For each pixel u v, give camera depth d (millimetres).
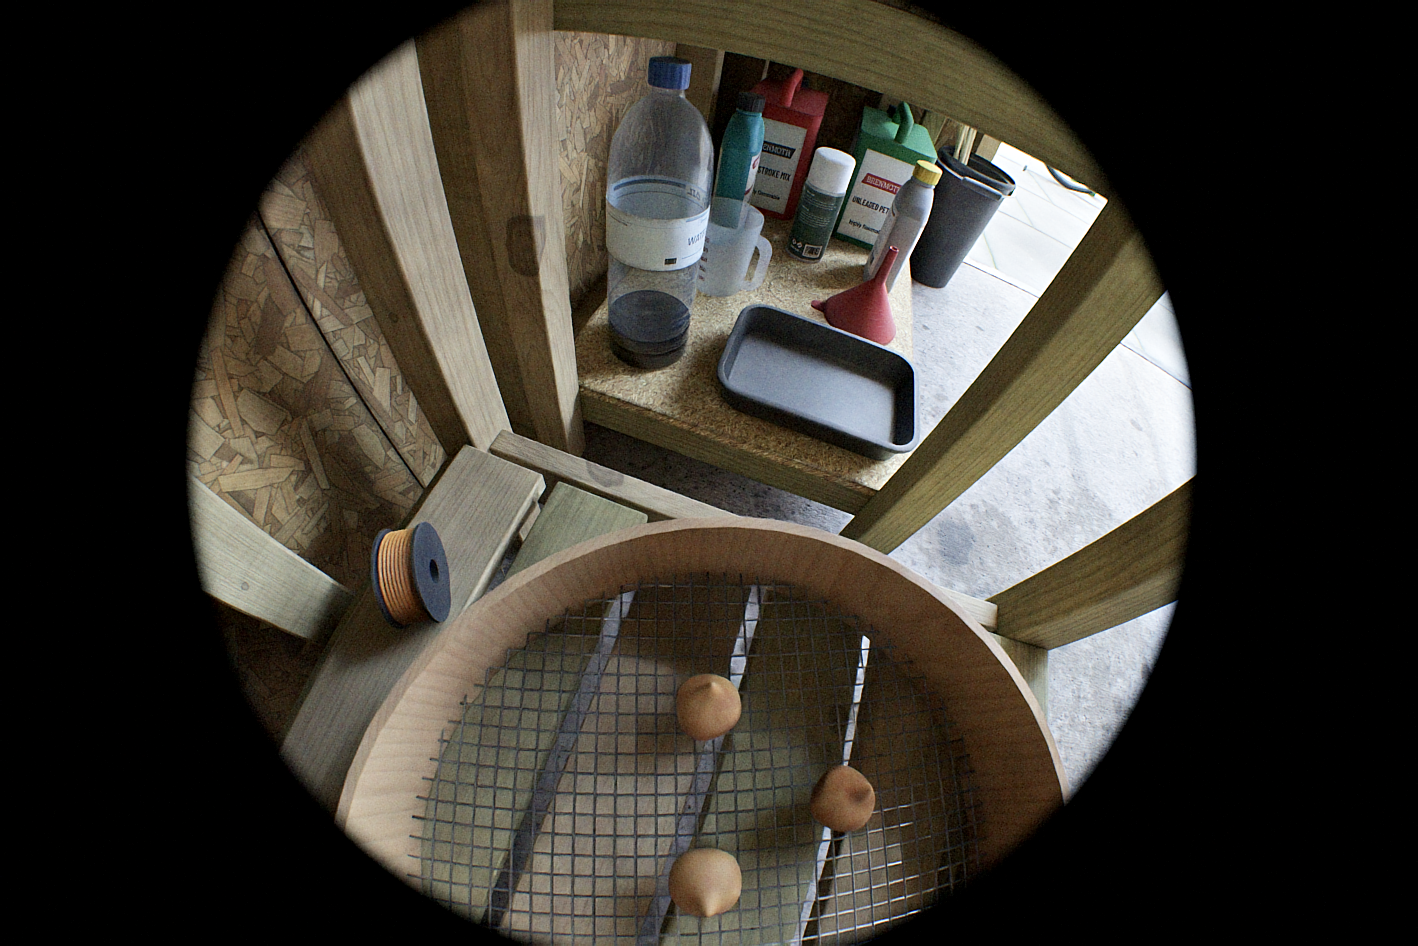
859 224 723
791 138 646
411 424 401
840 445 482
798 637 273
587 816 204
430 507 289
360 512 363
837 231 748
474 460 314
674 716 223
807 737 240
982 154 807
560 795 208
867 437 450
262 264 200
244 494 235
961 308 925
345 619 254
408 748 169
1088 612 228
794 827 196
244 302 197
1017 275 1100
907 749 223
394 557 214
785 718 229
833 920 181
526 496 304
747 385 520
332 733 201
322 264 244
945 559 563
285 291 224
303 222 216
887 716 234
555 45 360
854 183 670
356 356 306
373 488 372
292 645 304
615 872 176
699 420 486
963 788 224
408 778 173
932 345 823
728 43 199
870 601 246
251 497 241
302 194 206
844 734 242
